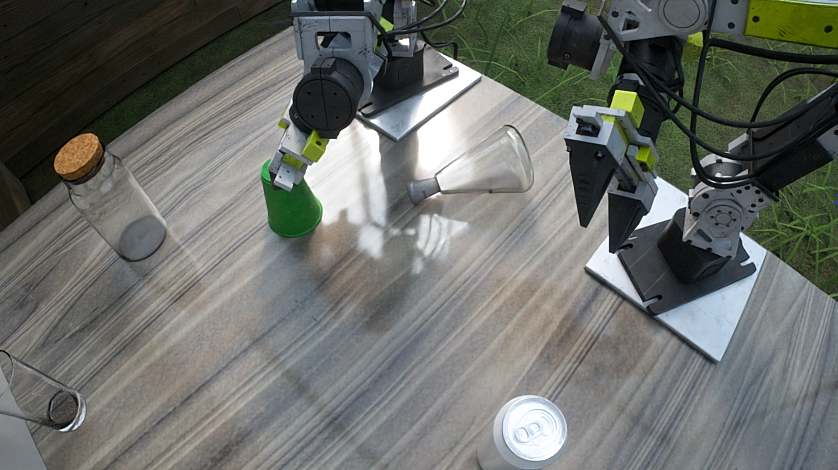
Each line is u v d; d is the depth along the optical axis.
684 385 0.539
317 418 0.528
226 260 0.650
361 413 0.532
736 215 0.481
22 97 1.767
